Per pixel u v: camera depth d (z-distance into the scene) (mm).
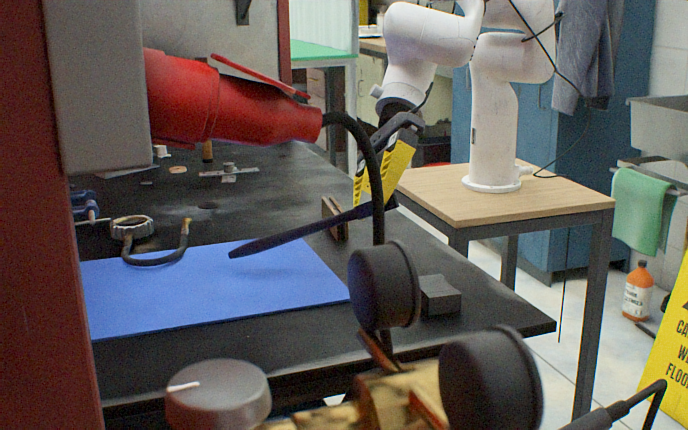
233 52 1882
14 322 581
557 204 1412
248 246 1060
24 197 554
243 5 1834
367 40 4408
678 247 2949
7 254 563
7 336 582
